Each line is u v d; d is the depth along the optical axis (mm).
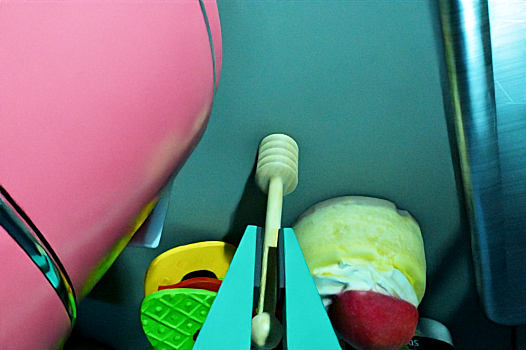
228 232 293
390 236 249
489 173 244
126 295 344
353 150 246
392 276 240
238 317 143
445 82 217
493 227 269
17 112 86
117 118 107
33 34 88
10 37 85
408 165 250
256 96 229
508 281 300
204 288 287
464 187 255
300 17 203
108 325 372
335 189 264
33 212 93
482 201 257
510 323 326
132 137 113
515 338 345
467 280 306
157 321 283
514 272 294
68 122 95
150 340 290
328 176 258
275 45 212
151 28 112
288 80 222
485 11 193
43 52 90
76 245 107
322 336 139
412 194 262
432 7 196
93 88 100
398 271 241
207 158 256
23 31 87
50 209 96
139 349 392
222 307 146
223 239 297
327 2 198
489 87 214
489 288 303
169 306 279
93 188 106
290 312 146
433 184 257
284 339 146
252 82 224
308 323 143
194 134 149
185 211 284
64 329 113
